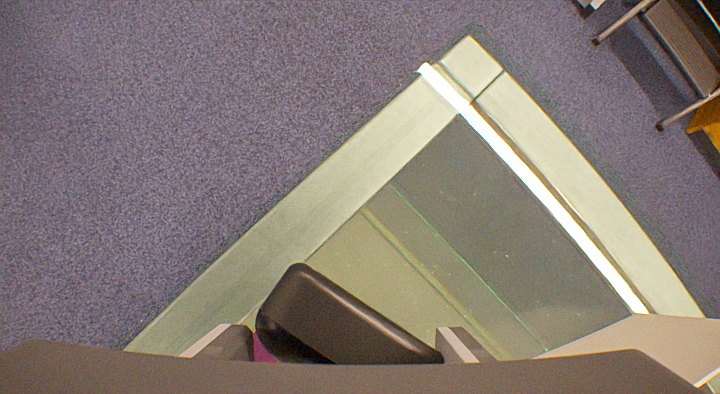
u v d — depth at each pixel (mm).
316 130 1229
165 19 1218
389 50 1301
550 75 1374
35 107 1120
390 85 1282
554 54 1391
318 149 1221
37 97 1125
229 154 1184
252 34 1248
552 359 54
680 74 1483
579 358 54
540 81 1363
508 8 1394
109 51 1179
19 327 1018
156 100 1177
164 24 1215
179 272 1116
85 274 1075
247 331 113
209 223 1147
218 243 1143
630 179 1360
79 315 1054
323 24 1284
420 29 1328
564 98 1367
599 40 1400
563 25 1419
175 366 52
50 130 1118
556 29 1411
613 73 1421
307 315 99
